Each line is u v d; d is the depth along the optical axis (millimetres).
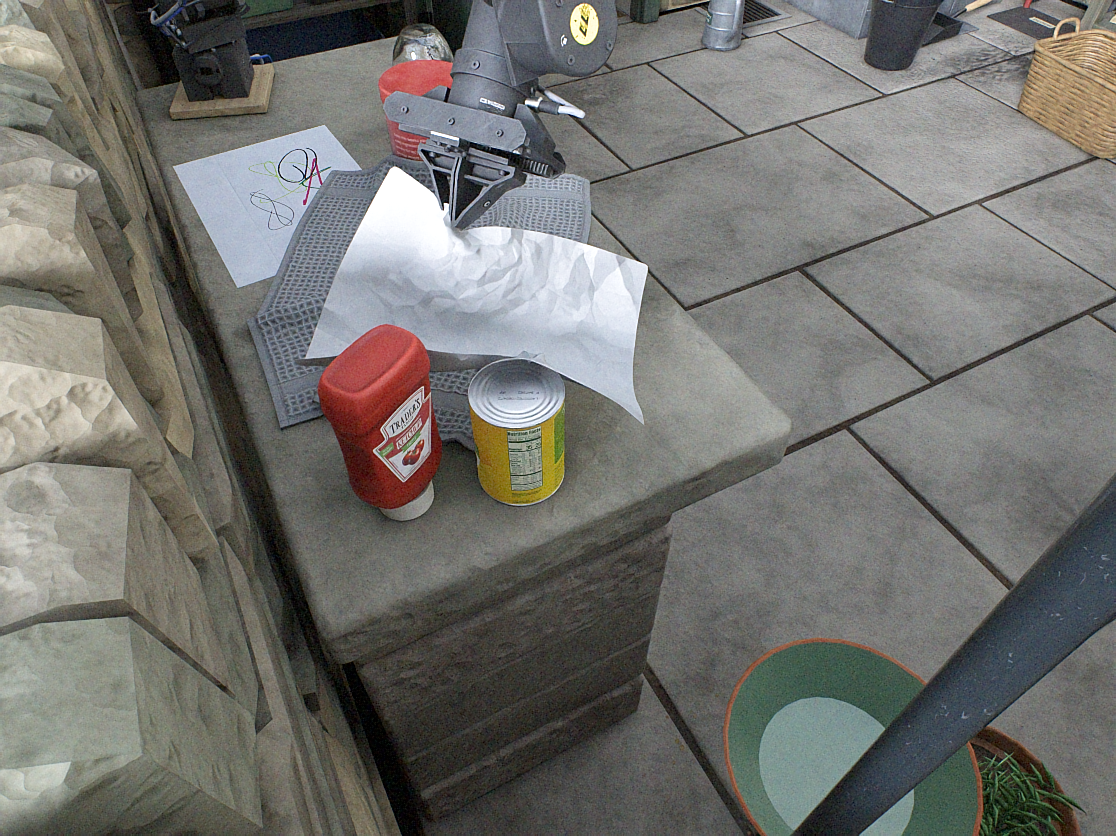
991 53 3006
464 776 1119
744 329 1953
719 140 2580
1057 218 2267
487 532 632
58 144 556
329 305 617
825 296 2037
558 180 976
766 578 1481
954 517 1571
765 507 1590
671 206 2320
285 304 820
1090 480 1631
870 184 2394
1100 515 200
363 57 1226
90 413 352
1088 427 1729
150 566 342
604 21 500
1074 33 2603
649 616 1044
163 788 273
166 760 271
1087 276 2086
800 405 1779
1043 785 979
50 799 237
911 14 2730
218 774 318
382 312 627
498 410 584
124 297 563
